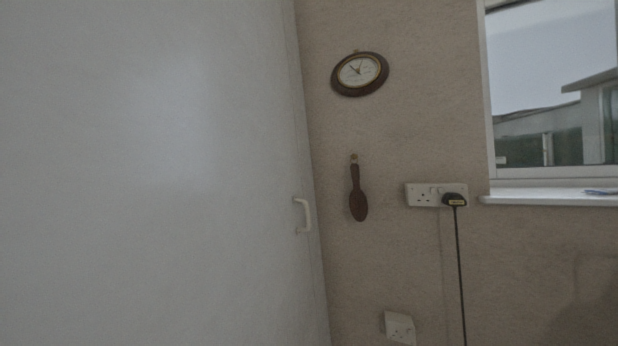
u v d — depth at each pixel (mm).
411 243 537
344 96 574
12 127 96
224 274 222
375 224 570
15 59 99
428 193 479
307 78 613
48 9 111
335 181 605
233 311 230
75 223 114
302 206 504
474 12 447
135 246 141
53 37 112
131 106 147
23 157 98
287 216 406
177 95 186
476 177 470
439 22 474
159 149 164
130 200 141
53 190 107
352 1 545
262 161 329
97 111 128
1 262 90
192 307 180
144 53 160
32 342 96
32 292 97
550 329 441
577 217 411
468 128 469
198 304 186
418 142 511
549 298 438
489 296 480
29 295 96
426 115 499
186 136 191
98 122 128
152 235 153
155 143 162
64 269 108
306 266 489
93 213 121
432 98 492
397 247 552
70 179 113
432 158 502
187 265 179
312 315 498
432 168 504
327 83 590
